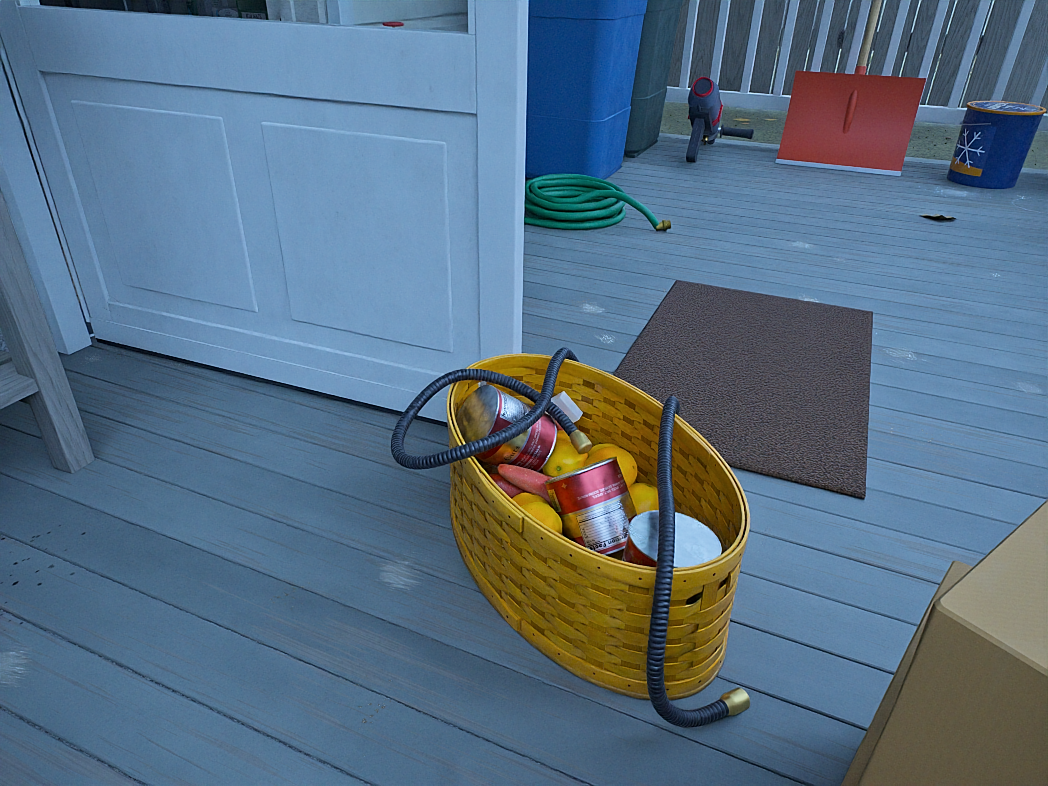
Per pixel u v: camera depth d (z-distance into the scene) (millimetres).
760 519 1026
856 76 2690
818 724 752
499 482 945
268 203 1136
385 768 703
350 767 704
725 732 742
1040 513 387
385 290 1125
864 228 2164
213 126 1102
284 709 756
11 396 984
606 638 749
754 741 734
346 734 733
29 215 1282
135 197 1230
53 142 1235
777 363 1414
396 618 862
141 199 1227
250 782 690
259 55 1012
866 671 809
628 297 1695
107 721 743
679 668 753
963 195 2486
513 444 927
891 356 1461
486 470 1069
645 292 1723
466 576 922
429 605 880
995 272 1869
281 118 1055
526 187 2215
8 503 1030
